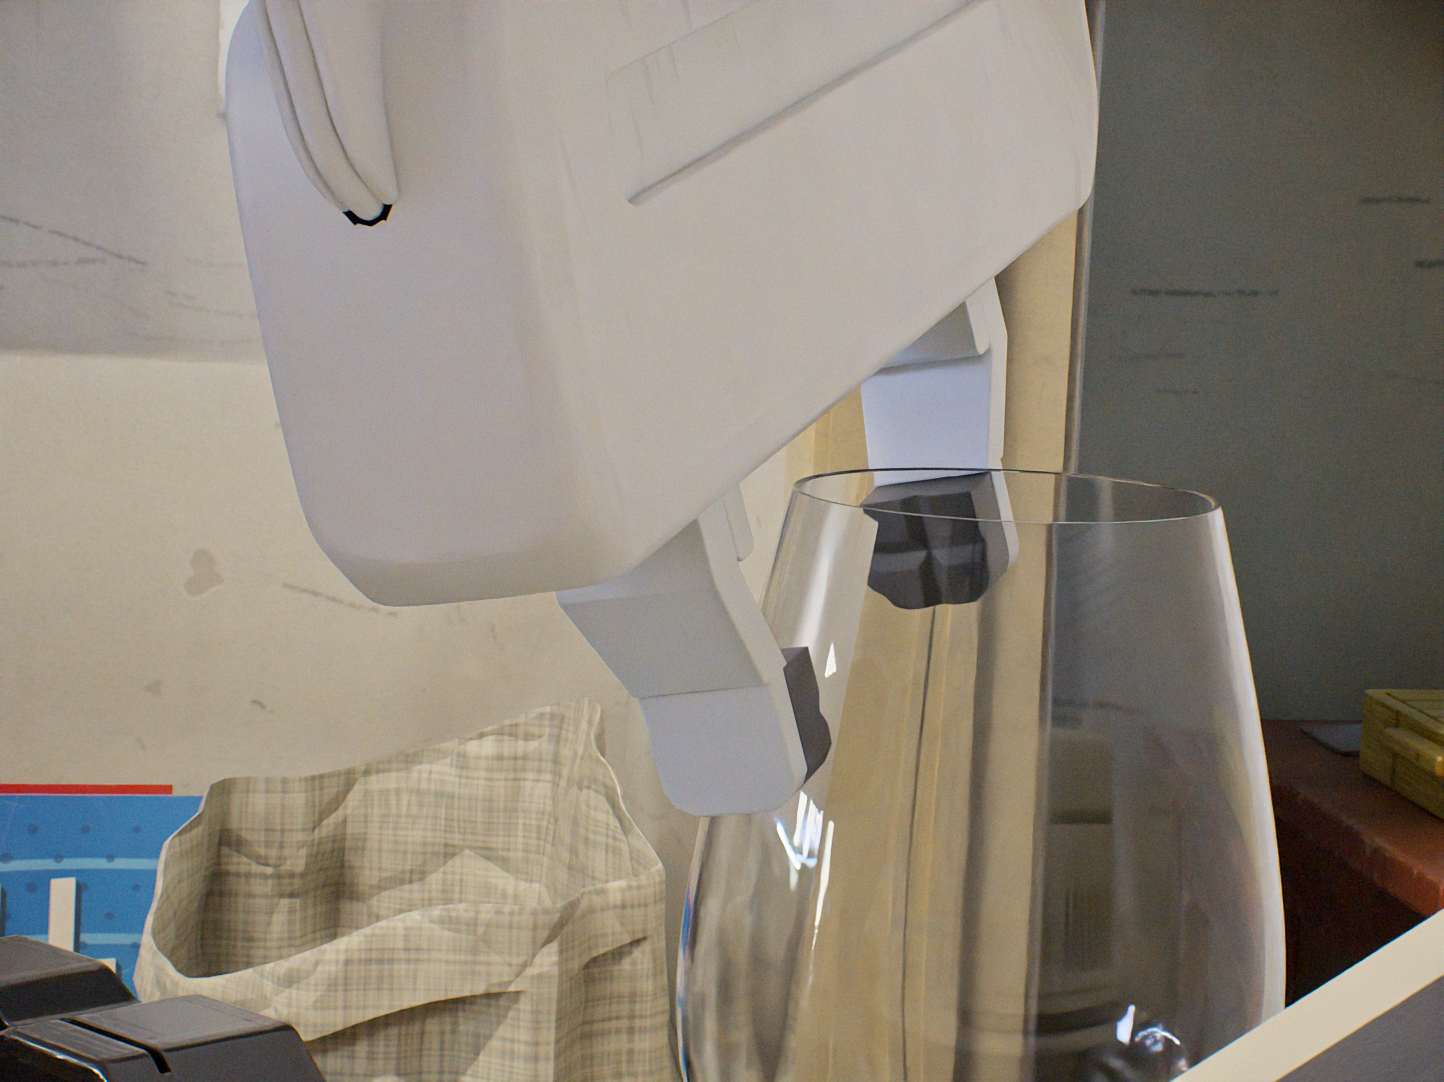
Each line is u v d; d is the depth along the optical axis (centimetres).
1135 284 265.0
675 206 43.4
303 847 239.5
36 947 74.6
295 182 40.7
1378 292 268.4
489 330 40.2
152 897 254.0
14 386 251.5
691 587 45.0
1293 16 264.2
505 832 241.7
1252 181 265.5
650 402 42.1
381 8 40.4
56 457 252.7
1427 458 271.0
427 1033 206.8
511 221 39.9
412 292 40.4
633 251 42.2
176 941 232.9
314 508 41.5
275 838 238.8
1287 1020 27.8
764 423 44.9
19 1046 68.4
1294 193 266.2
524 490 40.5
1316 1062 26.6
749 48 46.6
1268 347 267.5
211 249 252.6
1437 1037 25.9
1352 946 244.1
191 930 238.9
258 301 41.2
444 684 259.9
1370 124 266.5
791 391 45.7
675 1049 238.6
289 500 256.0
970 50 53.2
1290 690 271.6
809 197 47.1
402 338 40.6
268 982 204.9
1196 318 266.2
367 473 41.1
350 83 39.6
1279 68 264.6
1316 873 251.5
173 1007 70.5
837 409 192.6
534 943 204.2
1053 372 194.5
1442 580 272.6
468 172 39.9
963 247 51.8
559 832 235.9
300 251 40.8
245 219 41.0
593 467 40.6
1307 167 266.1
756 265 45.3
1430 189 268.0
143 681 256.0
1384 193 267.4
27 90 248.8
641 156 43.3
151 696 256.2
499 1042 205.8
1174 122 263.8
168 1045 67.9
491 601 259.7
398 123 40.2
